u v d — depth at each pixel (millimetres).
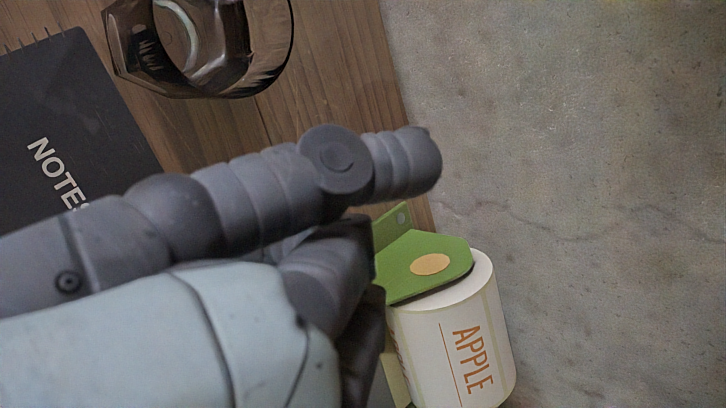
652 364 490
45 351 70
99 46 356
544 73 438
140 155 368
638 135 406
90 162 348
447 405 477
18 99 319
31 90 322
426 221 583
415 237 538
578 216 475
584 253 488
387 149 121
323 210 113
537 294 551
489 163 519
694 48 355
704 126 372
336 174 112
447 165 559
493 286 462
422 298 457
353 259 115
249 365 79
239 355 79
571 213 479
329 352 88
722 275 409
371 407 483
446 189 576
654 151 403
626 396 528
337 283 101
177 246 94
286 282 92
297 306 89
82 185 346
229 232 101
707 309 429
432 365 463
